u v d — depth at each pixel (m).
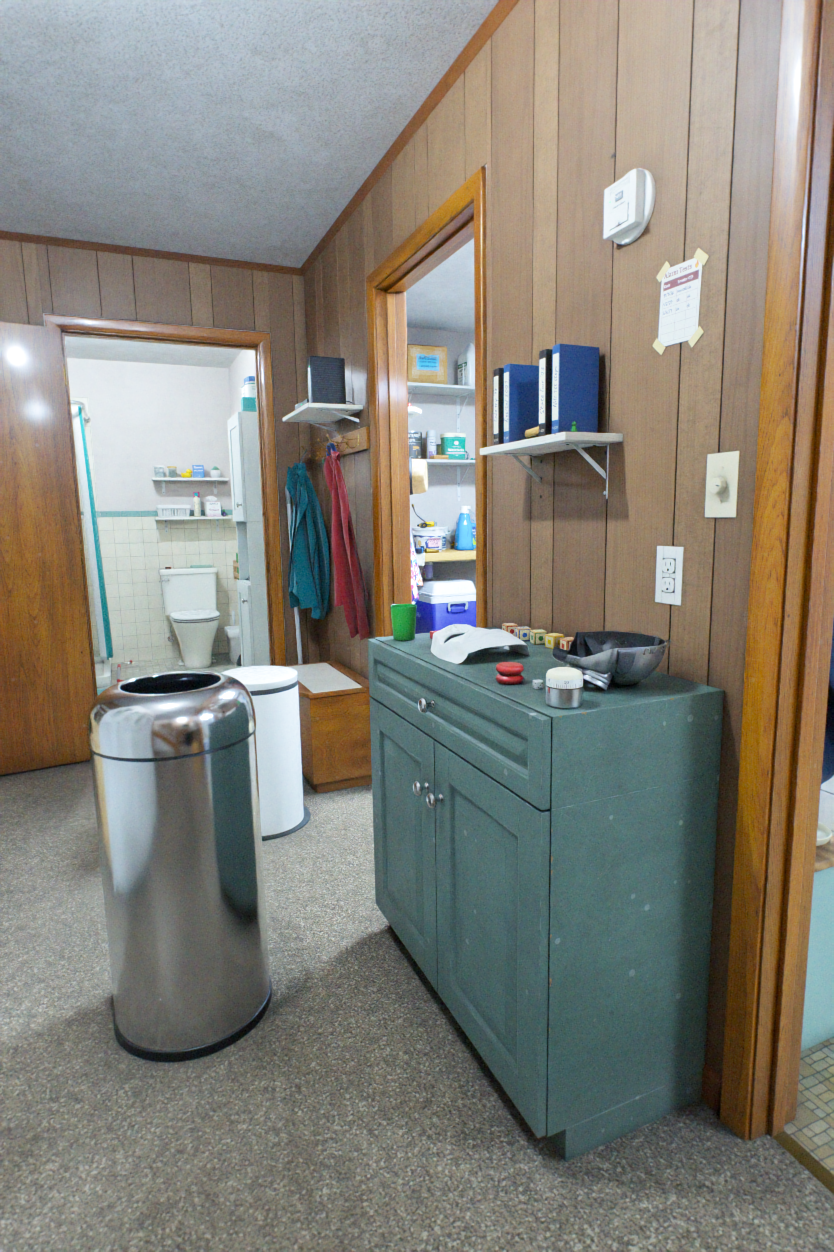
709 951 1.345
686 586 1.334
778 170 1.077
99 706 1.465
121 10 1.729
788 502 1.121
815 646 1.169
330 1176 1.245
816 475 1.121
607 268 1.468
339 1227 1.156
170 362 5.591
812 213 1.052
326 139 2.336
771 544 1.143
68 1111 1.393
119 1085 1.455
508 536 1.919
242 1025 1.583
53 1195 1.220
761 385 1.133
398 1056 1.519
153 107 2.137
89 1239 1.144
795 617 1.156
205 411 5.823
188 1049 1.516
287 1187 1.226
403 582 2.892
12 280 3.070
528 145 1.691
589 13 1.457
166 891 1.456
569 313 1.597
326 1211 1.183
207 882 1.485
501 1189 1.215
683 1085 1.367
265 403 3.565
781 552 1.132
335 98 2.108
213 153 2.412
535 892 1.174
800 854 1.227
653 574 1.413
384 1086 1.440
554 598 1.740
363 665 3.166
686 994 1.335
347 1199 1.203
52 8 1.717
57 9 1.721
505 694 1.263
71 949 1.921
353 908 2.096
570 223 1.568
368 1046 1.549
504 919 1.285
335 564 2.981
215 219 2.942
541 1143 1.303
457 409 4.893
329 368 2.859
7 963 1.865
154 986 1.490
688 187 1.255
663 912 1.280
